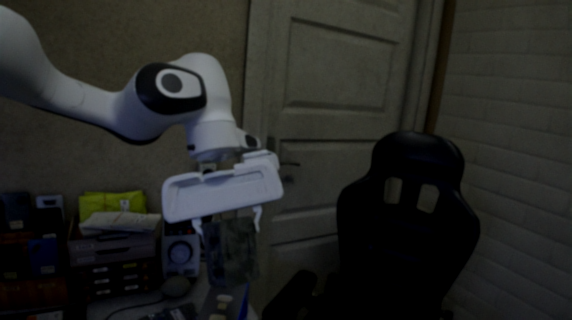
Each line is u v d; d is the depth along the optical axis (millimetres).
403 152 1080
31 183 779
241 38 967
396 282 1139
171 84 442
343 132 1339
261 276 1321
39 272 705
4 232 753
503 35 1132
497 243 1187
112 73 817
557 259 985
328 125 1290
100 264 768
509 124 1137
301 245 1395
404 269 1119
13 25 311
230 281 449
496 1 1141
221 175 496
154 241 827
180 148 963
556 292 980
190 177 493
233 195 505
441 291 1019
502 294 1162
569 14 911
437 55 1416
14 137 733
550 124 1007
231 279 451
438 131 1423
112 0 769
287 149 1227
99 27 772
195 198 498
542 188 1036
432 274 1051
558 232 986
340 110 1314
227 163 1052
